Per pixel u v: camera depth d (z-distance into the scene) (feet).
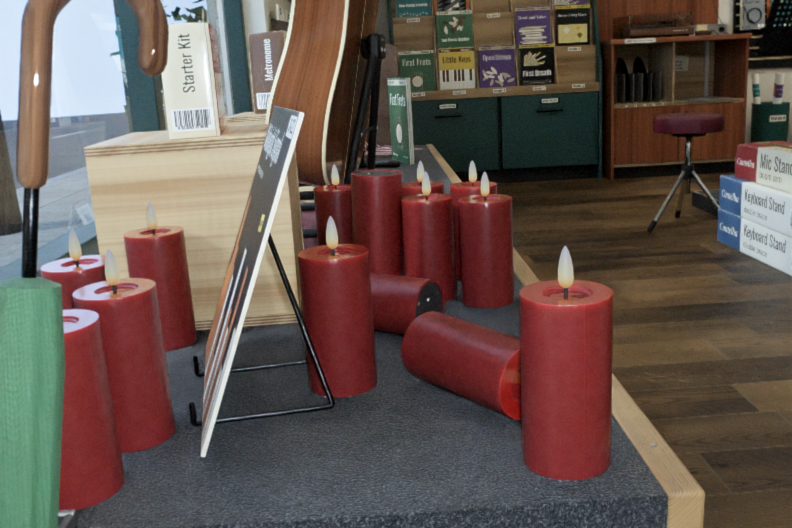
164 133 3.901
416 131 16.887
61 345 1.780
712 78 18.020
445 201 3.656
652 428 2.346
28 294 1.682
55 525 1.822
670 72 16.563
